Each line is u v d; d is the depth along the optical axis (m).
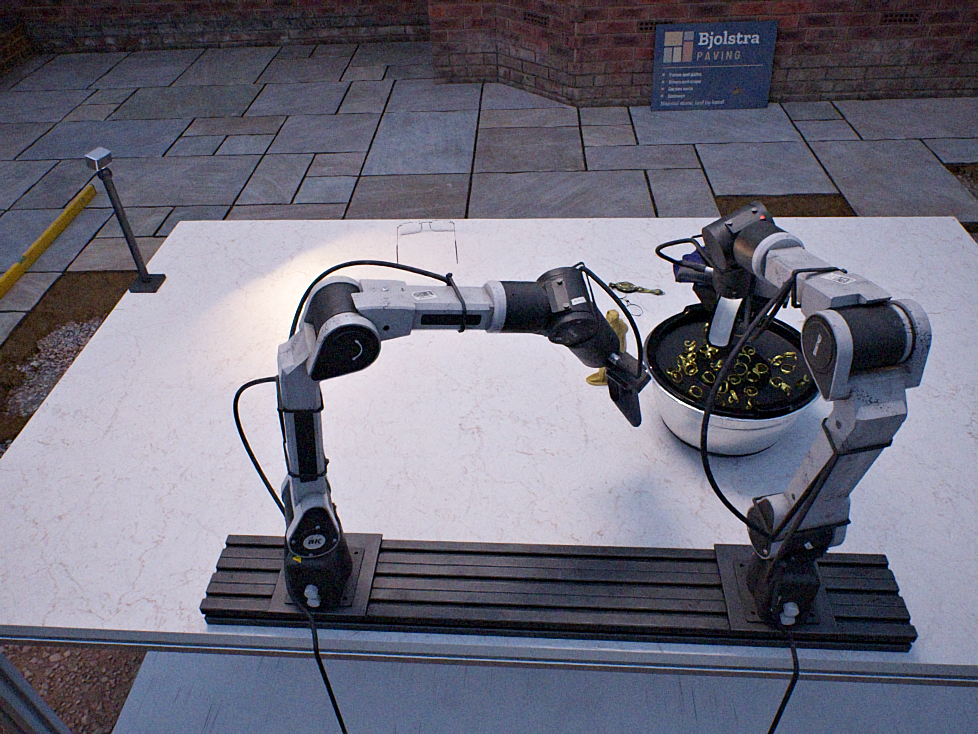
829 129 4.178
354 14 5.641
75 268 3.409
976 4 4.125
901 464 1.171
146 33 5.800
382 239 1.773
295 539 0.891
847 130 4.158
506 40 4.742
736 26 4.247
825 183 3.699
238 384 1.392
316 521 0.883
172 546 1.115
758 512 0.866
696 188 3.716
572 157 4.051
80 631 1.024
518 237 1.751
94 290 3.279
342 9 5.625
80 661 1.983
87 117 4.836
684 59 4.340
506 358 1.414
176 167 4.189
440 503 1.154
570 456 1.216
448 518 1.131
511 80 4.881
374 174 4.008
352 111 4.704
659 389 1.158
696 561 1.014
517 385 1.354
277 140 4.411
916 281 1.544
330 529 0.899
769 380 1.135
